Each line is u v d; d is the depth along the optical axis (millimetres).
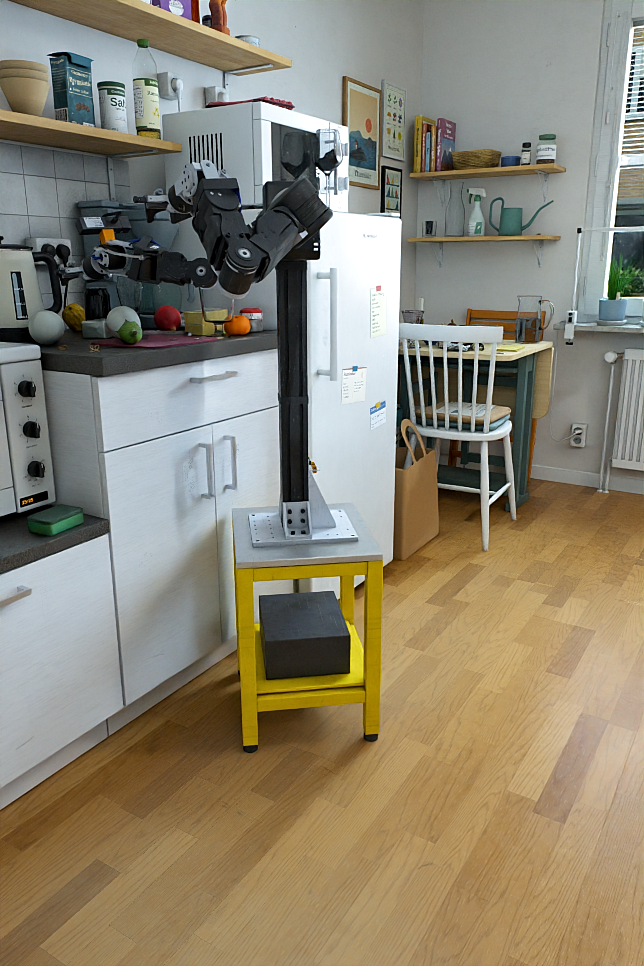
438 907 1289
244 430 1921
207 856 1401
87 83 1853
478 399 3555
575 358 3612
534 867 1373
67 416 1561
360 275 2191
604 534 3059
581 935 1234
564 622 2310
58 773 1631
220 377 1762
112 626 1621
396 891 1322
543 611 2384
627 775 1620
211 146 2060
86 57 1833
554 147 3299
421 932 1241
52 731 1520
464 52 3549
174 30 2049
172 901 1302
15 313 1747
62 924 1258
